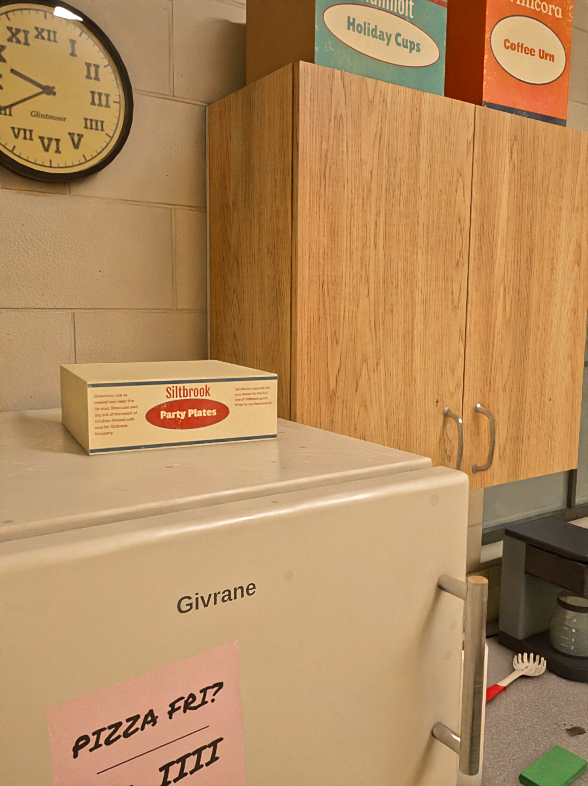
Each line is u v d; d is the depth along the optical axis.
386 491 0.711
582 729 1.521
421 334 1.298
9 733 0.517
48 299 1.226
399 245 1.241
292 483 0.718
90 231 1.254
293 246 1.130
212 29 1.342
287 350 1.162
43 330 1.228
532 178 1.425
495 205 1.372
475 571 1.981
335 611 0.687
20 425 1.022
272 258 1.182
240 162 1.251
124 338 1.314
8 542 0.536
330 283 1.164
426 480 0.747
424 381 1.316
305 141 1.104
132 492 0.667
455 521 0.773
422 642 0.765
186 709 0.601
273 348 1.199
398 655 0.746
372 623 0.718
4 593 0.503
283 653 0.656
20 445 0.880
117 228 1.282
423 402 1.321
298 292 1.130
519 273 1.437
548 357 1.524
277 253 1.168
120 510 0.615
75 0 1.195
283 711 0.664
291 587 0.652
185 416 0.873
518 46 1.405
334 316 1.177
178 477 0.726
